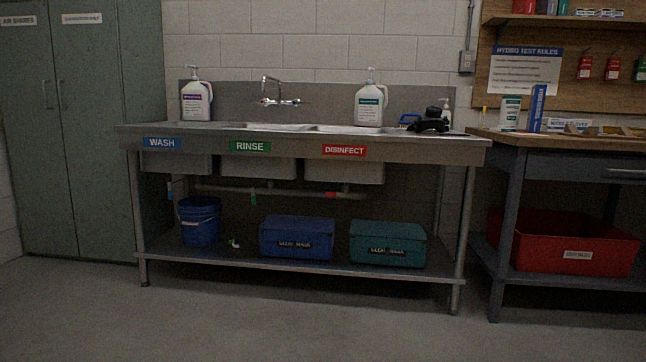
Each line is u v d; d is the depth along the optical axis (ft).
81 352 4.281
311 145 4.920
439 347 4.627
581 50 6.050
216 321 5.051
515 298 5.889
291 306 5.504
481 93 6.416
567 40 6.042
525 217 6.390
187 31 6.847
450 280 5.202
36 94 5.979
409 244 5.368
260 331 4.863
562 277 5.067
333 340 4.723
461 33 6.285
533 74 6.235
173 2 6.750
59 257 6.818
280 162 5.318
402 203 7.126
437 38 6.353
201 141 5.096
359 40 6.519
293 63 6.753
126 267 6.582
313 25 6.553
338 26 6.506
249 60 6.836
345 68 6.662
